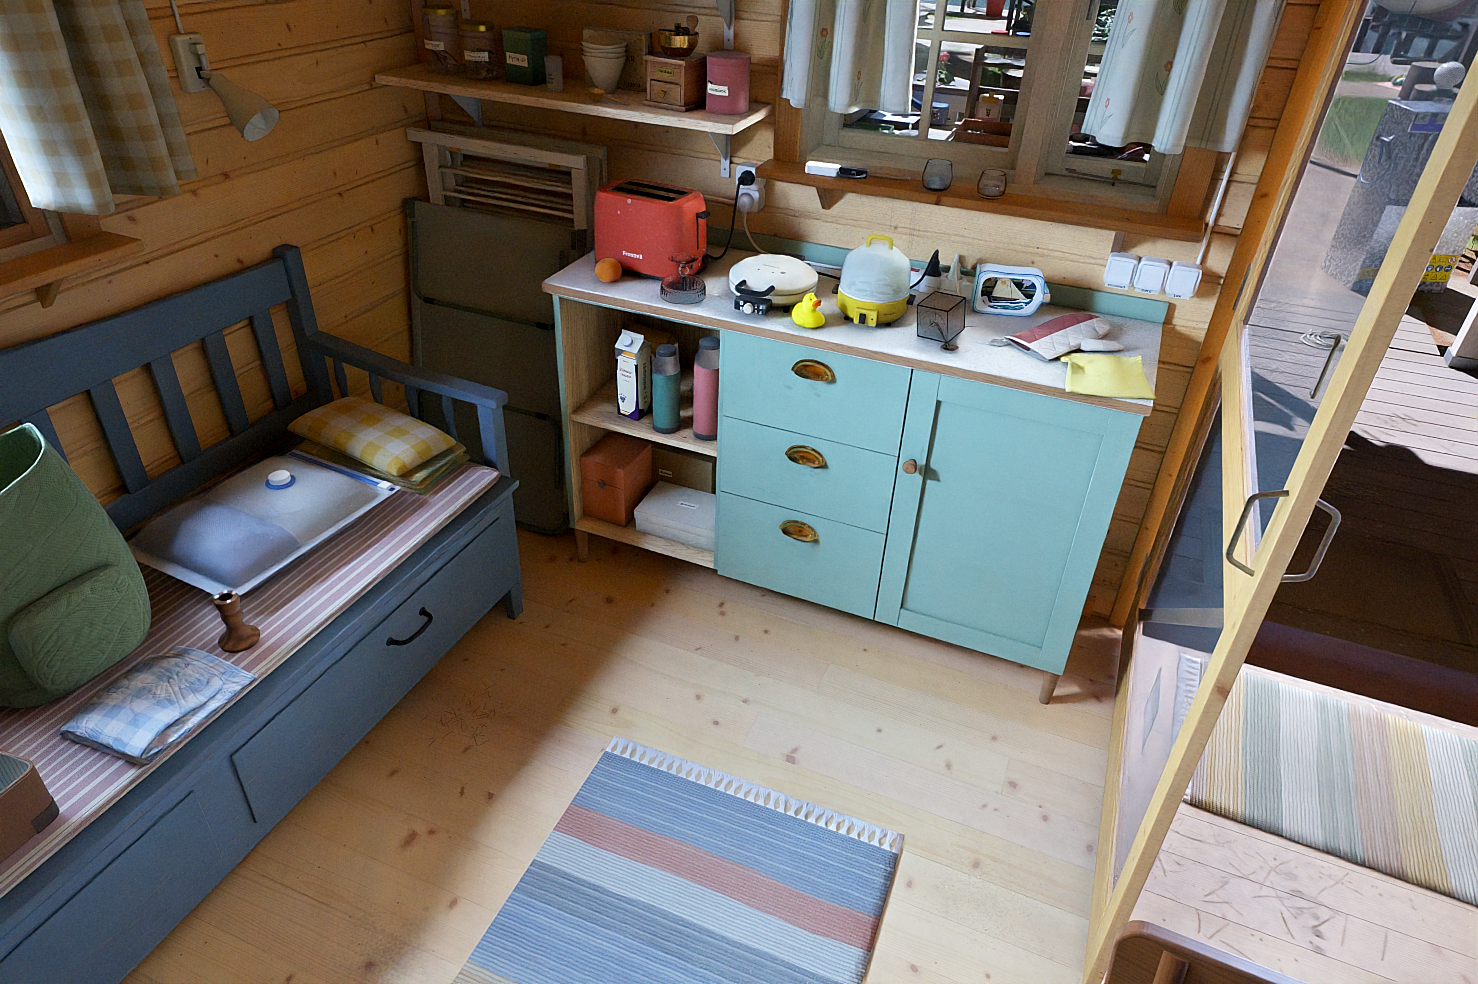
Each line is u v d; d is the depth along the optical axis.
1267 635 2.654
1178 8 1.881
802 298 2.193
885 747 2.276
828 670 2.484
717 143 2.374
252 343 2.339
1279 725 2.377
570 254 2.526
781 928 1.880
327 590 1.929
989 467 2.112
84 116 1.698
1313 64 1.872
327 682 1.934
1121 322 2.221
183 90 2.018
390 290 2.738
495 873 1.966
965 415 2.071
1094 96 2.030
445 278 2.721
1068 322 2.156
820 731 2.310
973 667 2.513
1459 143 0.940
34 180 1.741
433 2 2.554
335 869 1.963
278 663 1.795
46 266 1.772
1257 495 1.219
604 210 2.305
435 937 1.849
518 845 2.021
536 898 1.916
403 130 2.635
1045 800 2.166
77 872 1.477
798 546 2.428
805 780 2.187
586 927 1.869
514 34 2.351
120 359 1.997
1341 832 2.121
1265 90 1.937
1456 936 1.936
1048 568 2.183
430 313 2.788
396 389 2.865
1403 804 2.192
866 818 2.107
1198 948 0.753
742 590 2.742
